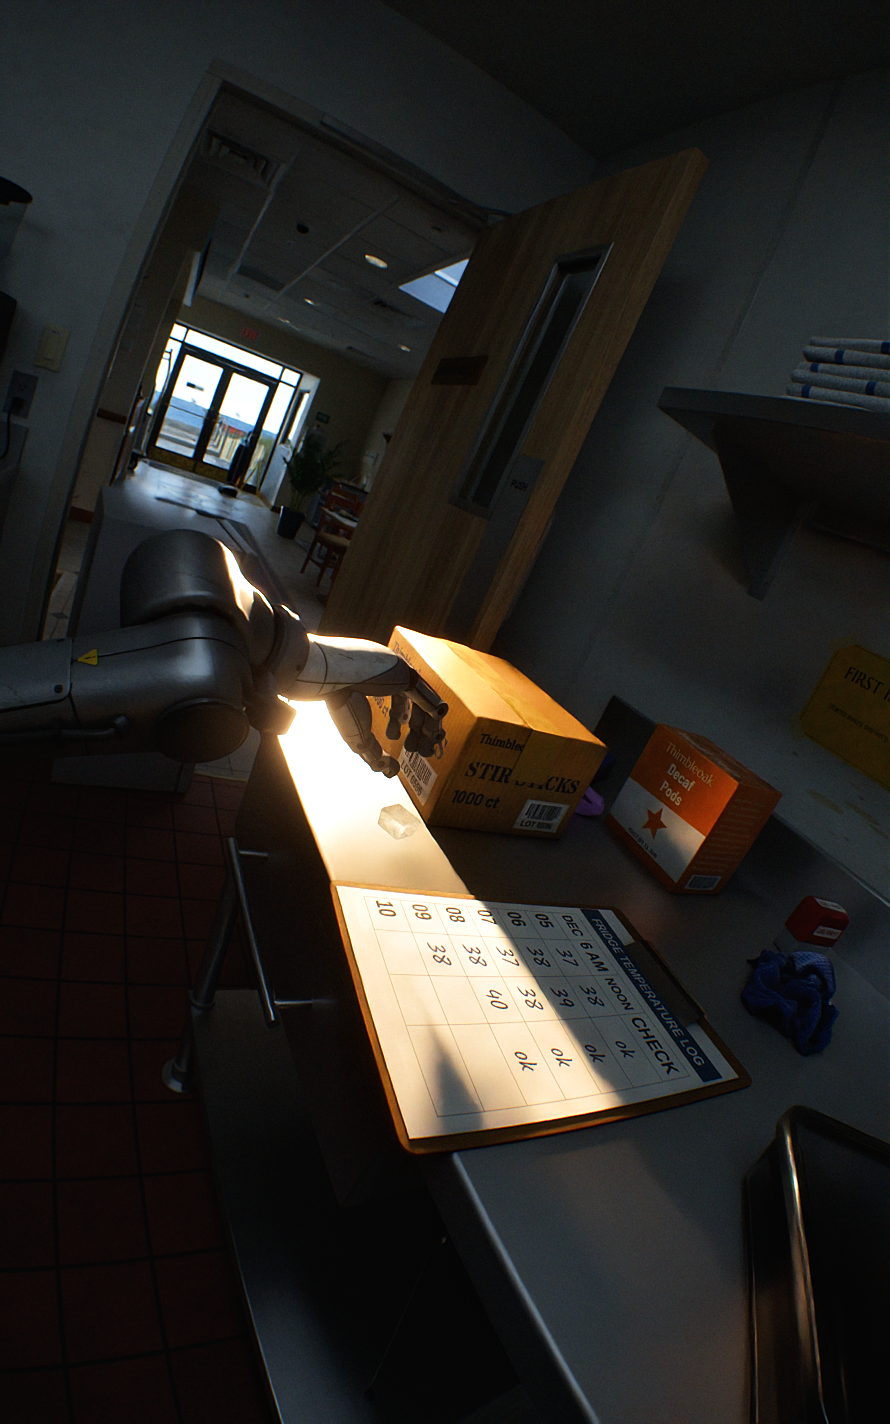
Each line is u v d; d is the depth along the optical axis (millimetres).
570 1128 326
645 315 1312
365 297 5088
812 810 819
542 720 658
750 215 1071
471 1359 589
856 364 643
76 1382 509
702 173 906
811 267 936
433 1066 332
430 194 1486
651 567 1177
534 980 445
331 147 1350
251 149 2728
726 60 986
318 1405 480
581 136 1512
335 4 1117
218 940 922
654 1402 182
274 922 585
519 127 1473
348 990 413
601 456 1363
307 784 588
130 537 1471
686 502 1128
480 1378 567
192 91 1114
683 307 1209
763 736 911
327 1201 745
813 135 940
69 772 1665
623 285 990
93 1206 753
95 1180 794
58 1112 867
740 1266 262
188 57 1064
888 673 757
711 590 1046
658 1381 192
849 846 760
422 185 1457
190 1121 980
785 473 825
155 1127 936
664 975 501
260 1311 564
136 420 6604
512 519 1143
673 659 1092
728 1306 237
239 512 8100
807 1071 458
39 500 1437
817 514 889
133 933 1332
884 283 810
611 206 1063
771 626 933
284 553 6596
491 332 1383
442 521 1384
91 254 1217
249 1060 920
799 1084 438
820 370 684
